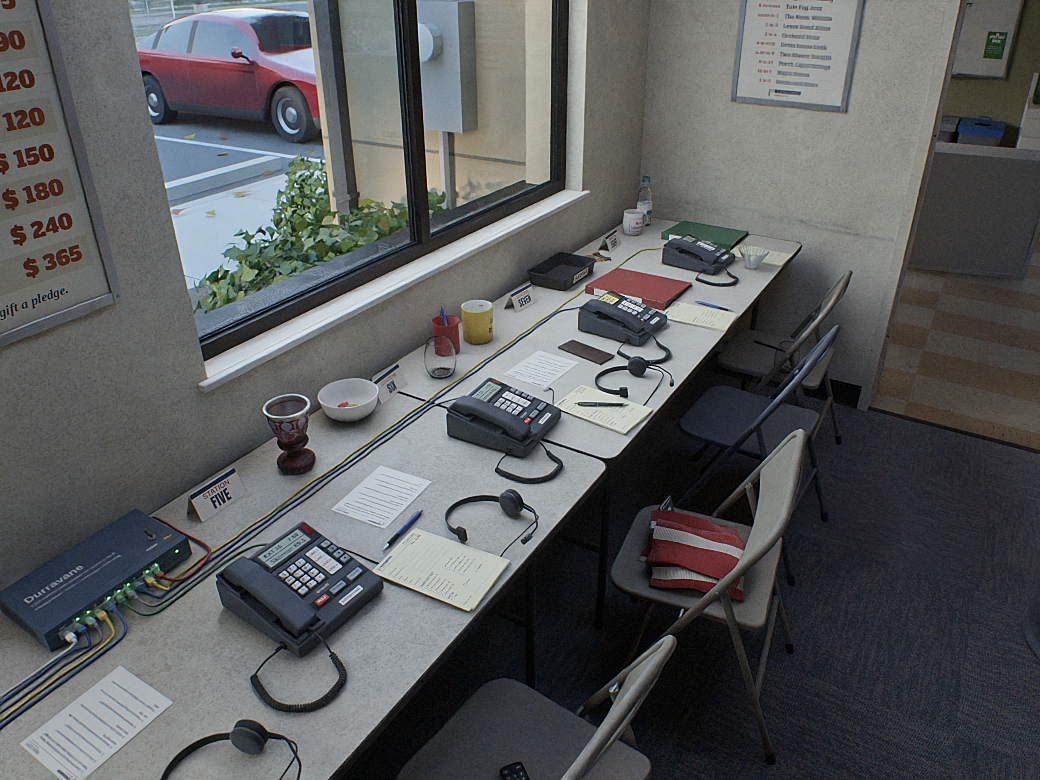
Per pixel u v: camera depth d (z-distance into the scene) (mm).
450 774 1414
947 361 3803
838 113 2945
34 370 1348
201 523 1577
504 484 1696
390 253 2272
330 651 1257
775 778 1851
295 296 1987
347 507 1624
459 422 1823
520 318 2475
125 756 1101
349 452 1807
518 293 2530
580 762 1084
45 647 1280
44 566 1389
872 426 3272
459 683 2114
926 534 2648
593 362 2205
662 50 3200
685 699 2062
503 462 1770
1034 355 3861
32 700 1183
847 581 2452
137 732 1136
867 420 3315
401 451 1811
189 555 1483
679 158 3363
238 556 1489
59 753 1100
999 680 2091
